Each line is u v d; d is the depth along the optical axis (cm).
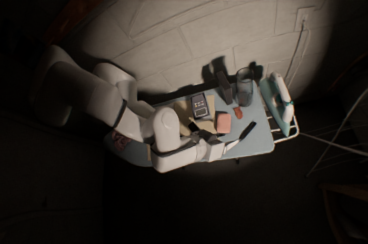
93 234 147.5
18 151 94.5
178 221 134.6
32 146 111.4
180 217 135.5
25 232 83.1
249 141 57.5
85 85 25.1
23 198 87.9
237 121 62.6
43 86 22.0
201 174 143.4
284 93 46.5
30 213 88.5
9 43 40.8
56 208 116.6
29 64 54.2
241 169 129.2
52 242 96.6
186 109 75.9
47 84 22.0
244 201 117.7
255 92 63.4
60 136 148.3
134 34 53.2
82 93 24.9
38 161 114.4
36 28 38.6
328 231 75.9
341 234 65.3
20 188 87.9
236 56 67.6
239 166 130.9
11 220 78.2
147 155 76.1
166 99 104.6
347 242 63.5
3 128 85.4
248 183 122.1
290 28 49.6
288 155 114.9
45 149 126.3
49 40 44.8
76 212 137.9
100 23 46.2
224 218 119.0
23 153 99.2
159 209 147.4
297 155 111.1
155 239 135.8
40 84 26.7
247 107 62.7
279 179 111.5
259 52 64.7
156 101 106.4
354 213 61.2
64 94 23.8
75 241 119.1
